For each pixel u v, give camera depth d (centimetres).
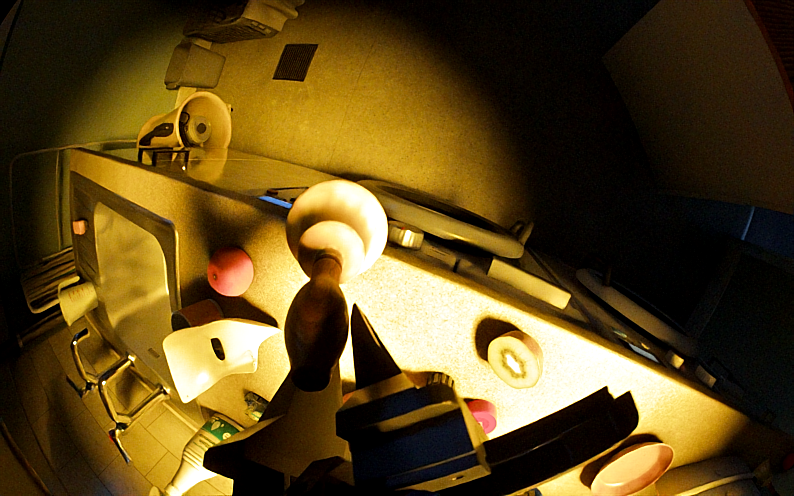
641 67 55.9
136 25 36.9
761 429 27.0
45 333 35.3
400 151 103.7
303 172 80.9
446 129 97.7
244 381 38.8
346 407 6.5
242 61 91.6
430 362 31.0
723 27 17.3
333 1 76.8
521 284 39.3
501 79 86.0
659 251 99.0
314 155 108.8
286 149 109.0
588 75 77.9
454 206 84.0
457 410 6.0
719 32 19.5
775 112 18.7
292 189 51.5
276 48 88.5
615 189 94.2
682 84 43.9
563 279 68.2
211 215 28.6
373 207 20.1
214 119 96.6
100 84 40.5
